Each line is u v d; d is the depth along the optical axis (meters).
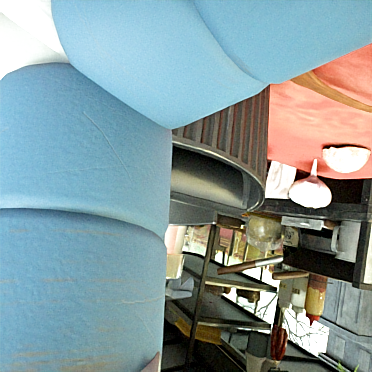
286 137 0.431
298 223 1.108
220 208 0.189
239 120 0.127
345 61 0.232
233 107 0.124
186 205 0.228
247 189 0.182
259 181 0.138
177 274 0.308
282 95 0.308
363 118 0.320
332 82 0.264
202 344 2.434
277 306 1.766
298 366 2.202
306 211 1.031
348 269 1.050
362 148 0.395
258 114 0.138
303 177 1.600
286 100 0.317
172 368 2.426
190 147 0.113
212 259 2.495
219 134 0.120
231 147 0.124
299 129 0.390
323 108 0.317
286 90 0.296
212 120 0.119
